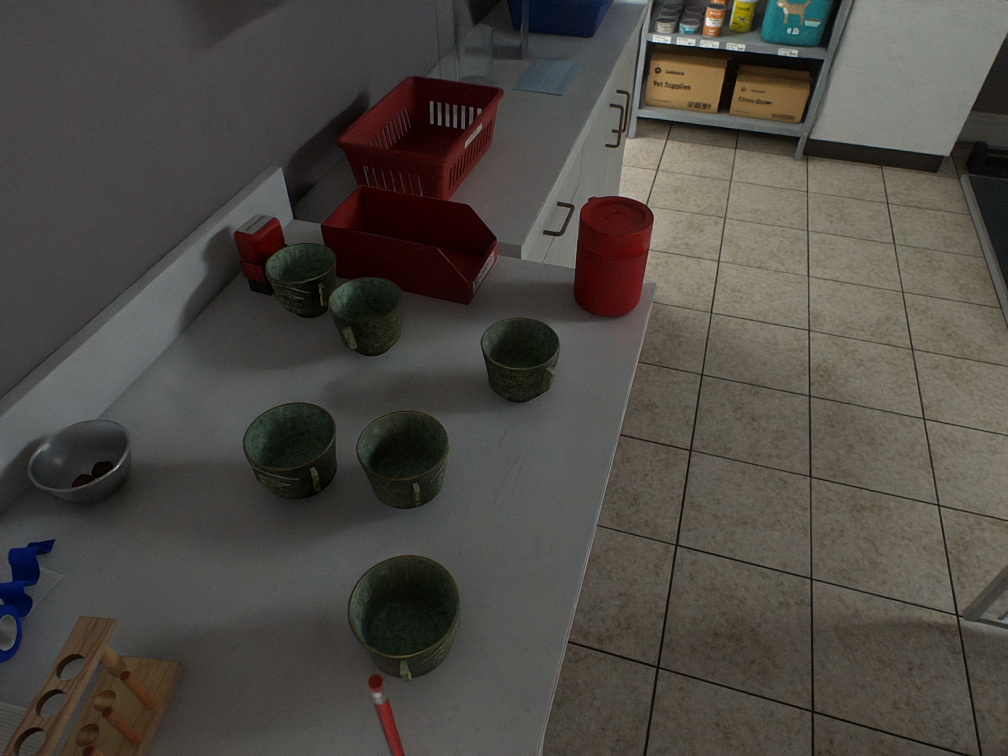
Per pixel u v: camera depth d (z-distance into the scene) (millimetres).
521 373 686
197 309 836
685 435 1935
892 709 1412
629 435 1934
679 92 3088
